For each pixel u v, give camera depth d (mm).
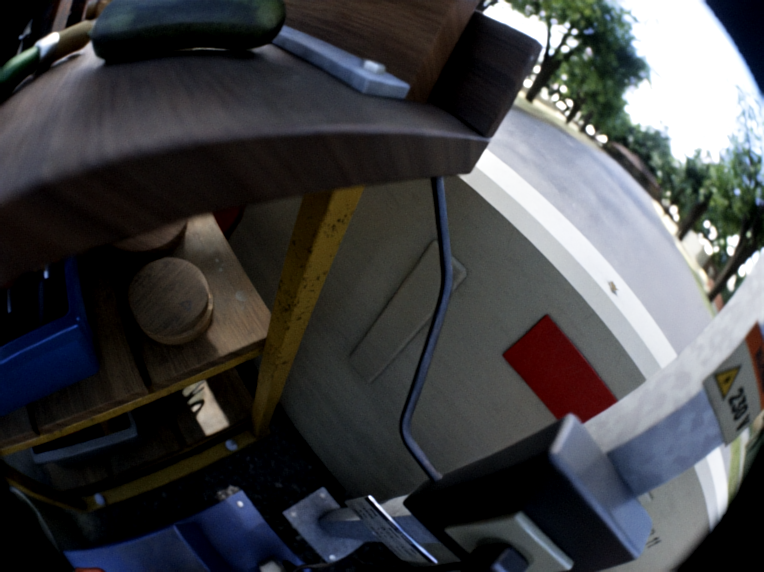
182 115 96
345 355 662
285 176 130
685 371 118
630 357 299
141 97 96
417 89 202
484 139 220
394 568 230
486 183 404
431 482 242
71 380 255
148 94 100
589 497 114
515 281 395
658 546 205
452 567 176
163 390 356
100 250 408
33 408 197
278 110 122
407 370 555
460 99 218
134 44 113
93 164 66
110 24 89
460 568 168
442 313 275
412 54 187
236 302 468
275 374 470
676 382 121
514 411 428
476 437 483
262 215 763
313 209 279
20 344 153
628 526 98
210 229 541
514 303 402
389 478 605
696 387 96
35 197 52
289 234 700
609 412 180
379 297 562
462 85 212
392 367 578
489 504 166
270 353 446
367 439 636
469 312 451
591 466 128
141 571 220
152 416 569
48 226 62
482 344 446
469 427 489
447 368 497
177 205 102
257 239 803
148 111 91
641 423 128
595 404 336
